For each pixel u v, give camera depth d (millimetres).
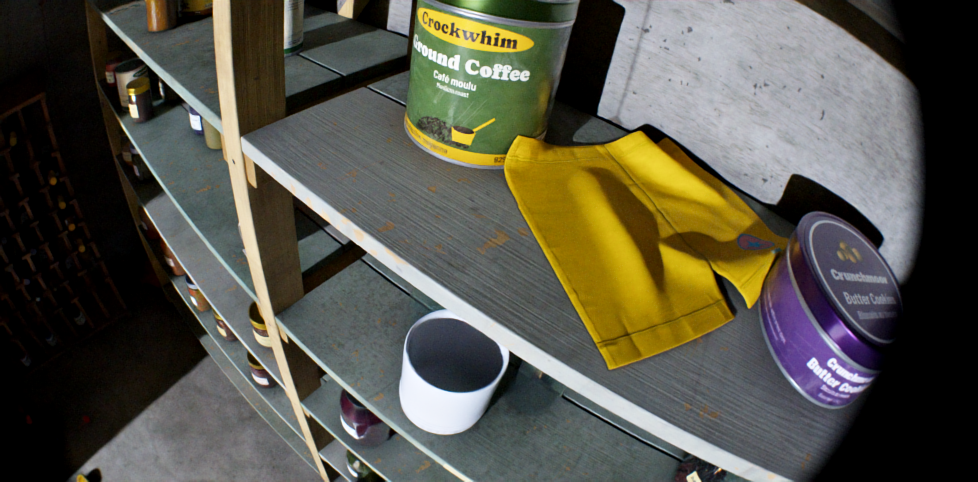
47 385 1171
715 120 467
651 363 265
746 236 388
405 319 633
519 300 306
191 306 1266
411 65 437
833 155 366
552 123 528
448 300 309
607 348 273
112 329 1563
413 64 428
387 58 629
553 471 450
